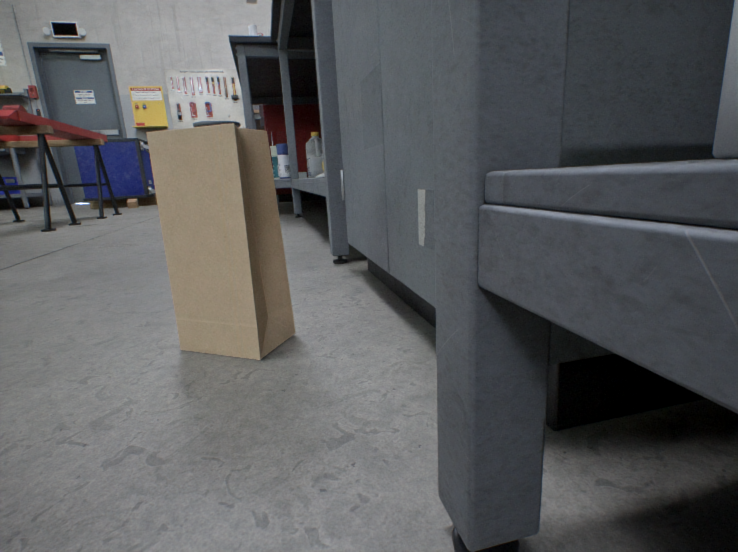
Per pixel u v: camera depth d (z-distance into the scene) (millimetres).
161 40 5909
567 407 318
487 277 157
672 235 83
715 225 77
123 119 6005
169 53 5968
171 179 461
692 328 81
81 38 5681
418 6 384
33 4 5475
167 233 483
